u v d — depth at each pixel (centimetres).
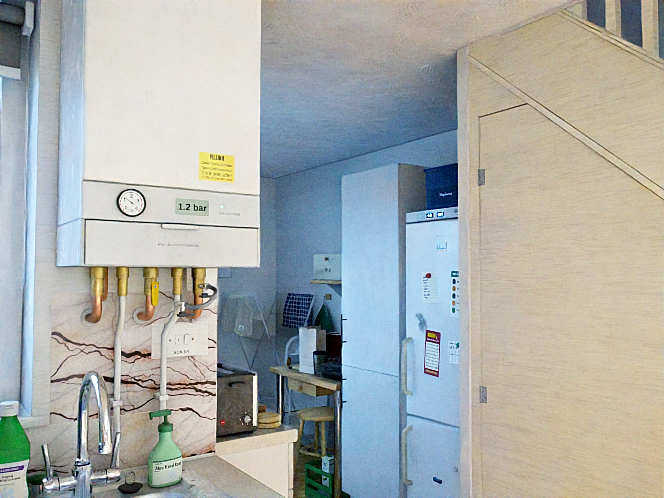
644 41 167.4
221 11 131.0
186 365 150.3
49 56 133.8
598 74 178.7
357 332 324.3
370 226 317.2
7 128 142.4
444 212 269.8
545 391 191.4
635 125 169.0
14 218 142.6
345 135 362.3
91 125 114.0
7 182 142.0
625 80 171.7
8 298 141.3
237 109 132.6
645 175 166.3
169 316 148.1
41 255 131.5
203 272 144.5
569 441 183.9
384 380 304.5
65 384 133.5
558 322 188.1
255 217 134.6
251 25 135.4
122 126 117.5
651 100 165.4
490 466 209.0
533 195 197.0
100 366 138.0
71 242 119.1
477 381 214.6
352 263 329.7
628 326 169.4
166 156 122.6
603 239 176.3
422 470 276.9
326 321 441.9
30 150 140.1
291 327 486.2
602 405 175.3
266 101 291.8
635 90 169.2
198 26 127.7
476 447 214.2
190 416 150.4
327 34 210.0
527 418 196.8
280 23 201.3
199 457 151.1
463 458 217.8
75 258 115.6
